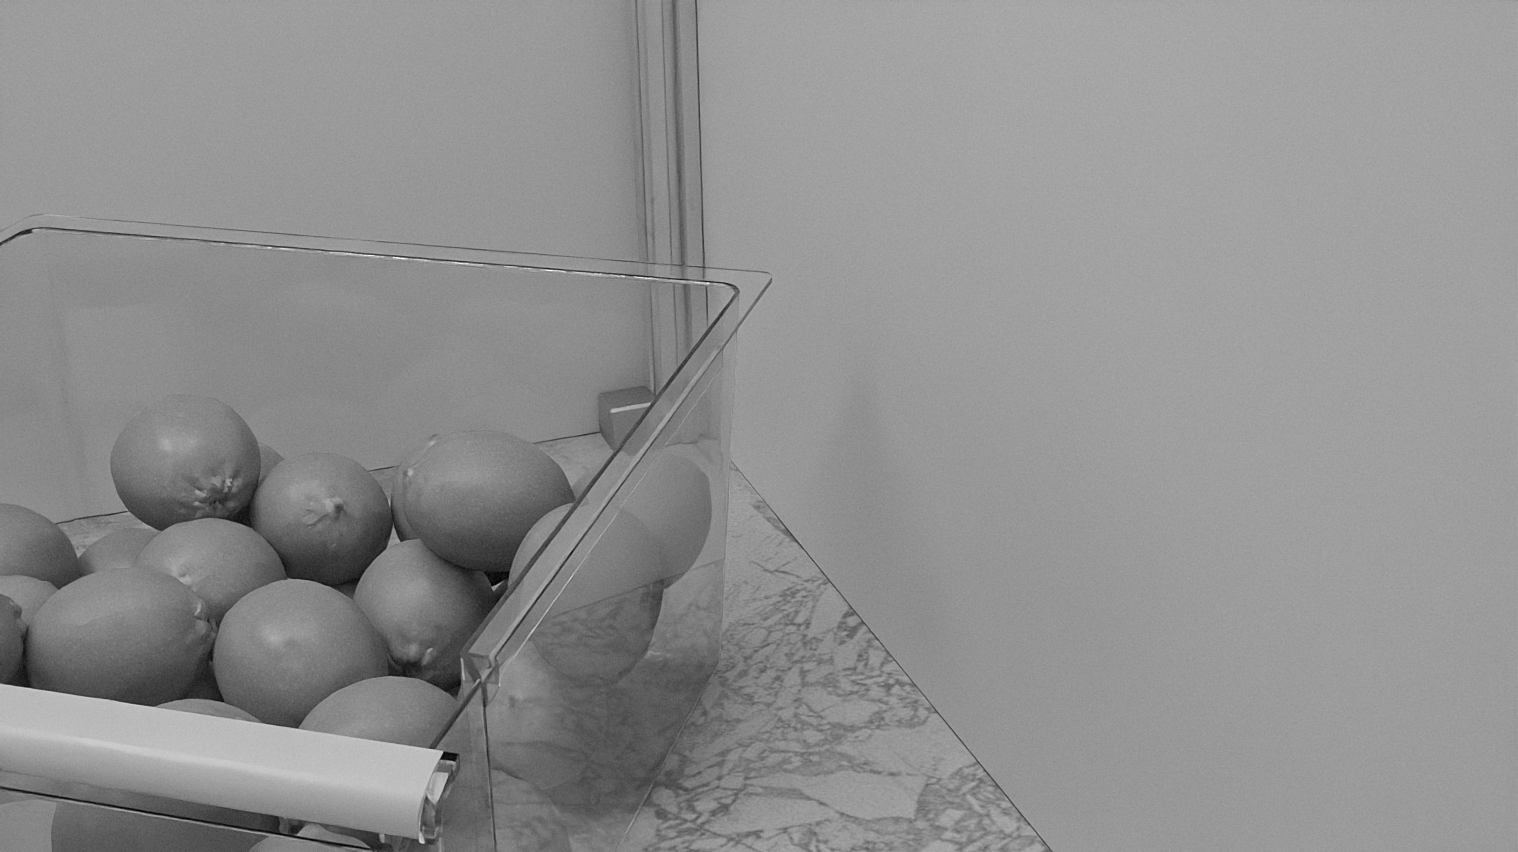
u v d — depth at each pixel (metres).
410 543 0.797
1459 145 0.463
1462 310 0.472
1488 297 0.462
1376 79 0.489
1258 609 0.583
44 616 0.716
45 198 0.955
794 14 0.869
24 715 0.530
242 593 0.768
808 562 0.970
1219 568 0.600
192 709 0.590
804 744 0.825
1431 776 0.515
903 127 0.775
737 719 0.844
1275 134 0.534
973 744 0.812
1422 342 0.489
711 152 1.018
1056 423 0.690
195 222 0.985
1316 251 0.525
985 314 0.731
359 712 0.649
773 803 0.787
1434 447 0.491
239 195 0.988
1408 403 0.498
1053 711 0.732
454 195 1.028
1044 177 0.667
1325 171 0.515
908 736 0.829
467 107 1.010
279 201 0.996
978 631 0.787
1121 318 0.633
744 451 1.051
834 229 0.867
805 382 0.938
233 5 0.948
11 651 0.701
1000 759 0.788
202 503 0.799
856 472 0.891
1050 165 0.662
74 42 0.930
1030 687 0.748
